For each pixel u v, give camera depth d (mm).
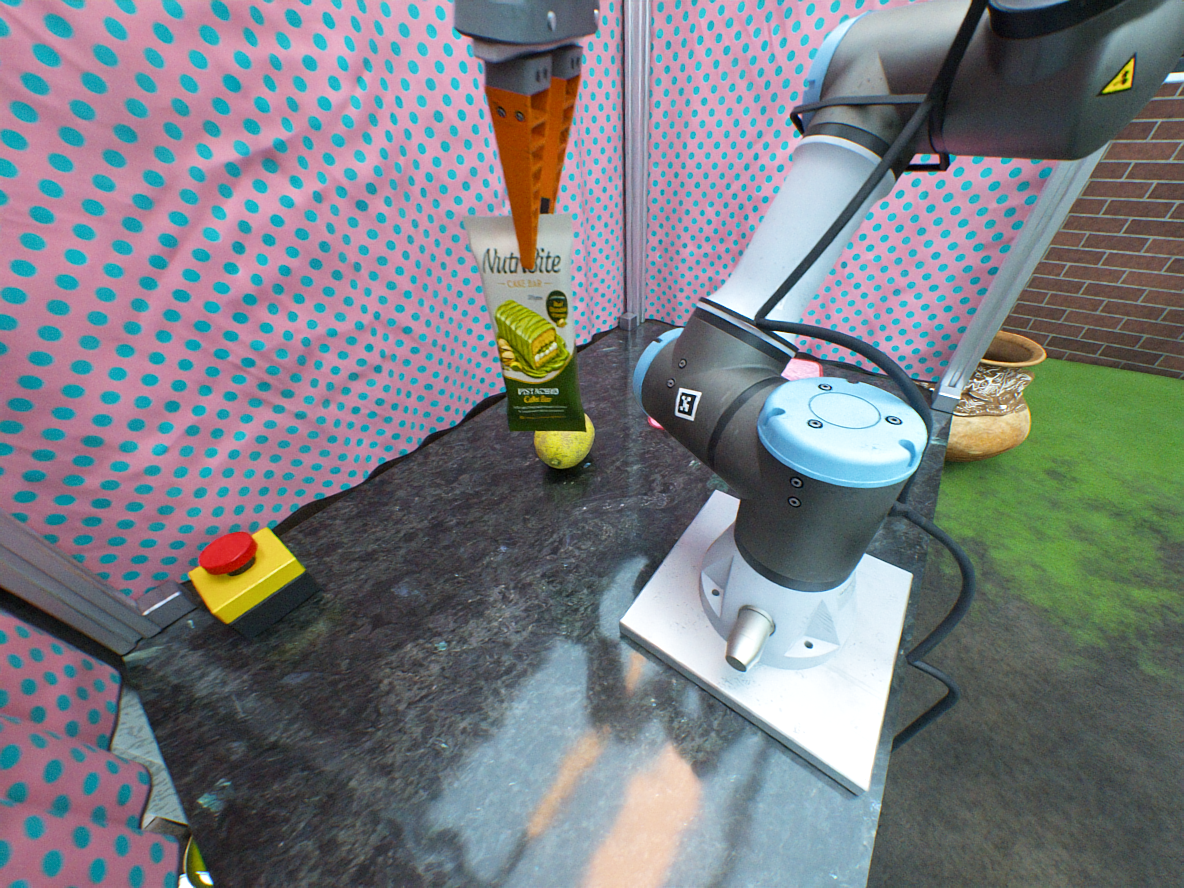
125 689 460
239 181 361
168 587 403
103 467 352
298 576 401
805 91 298
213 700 346
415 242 497
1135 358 2235
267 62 347
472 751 310
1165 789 938
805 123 310
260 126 355
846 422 237
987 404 1549
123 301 336
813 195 282
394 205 460
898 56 246
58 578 329
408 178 470
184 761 314
